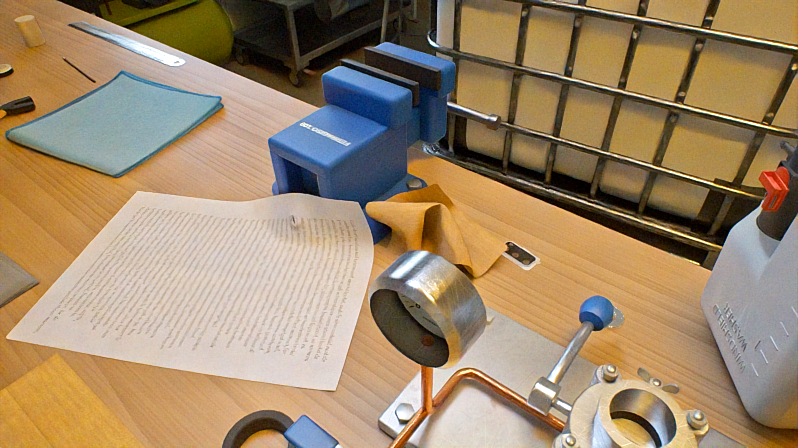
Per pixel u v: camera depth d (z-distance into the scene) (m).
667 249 1.802
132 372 0.430
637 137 1.608
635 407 0.337
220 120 0.727
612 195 1.828
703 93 1.436
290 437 0.332
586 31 1.507
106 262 0.523
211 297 0.487
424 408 0.363
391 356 0.438
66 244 0.545
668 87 1.476
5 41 0.950
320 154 0.492
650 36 1.425
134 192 0.609
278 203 0.553
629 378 0.419
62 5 1.086
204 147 0.677
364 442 0.383
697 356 0.433
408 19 3.398
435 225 0.514
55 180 0.629
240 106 0.755
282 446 0.382
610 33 1.475
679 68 1.432
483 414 0.385
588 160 1.756
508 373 0.411
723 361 0.429
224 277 0.506
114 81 0.800
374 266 0.515
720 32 1.305
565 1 1.490
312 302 0.481
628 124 1.600
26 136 0.679
